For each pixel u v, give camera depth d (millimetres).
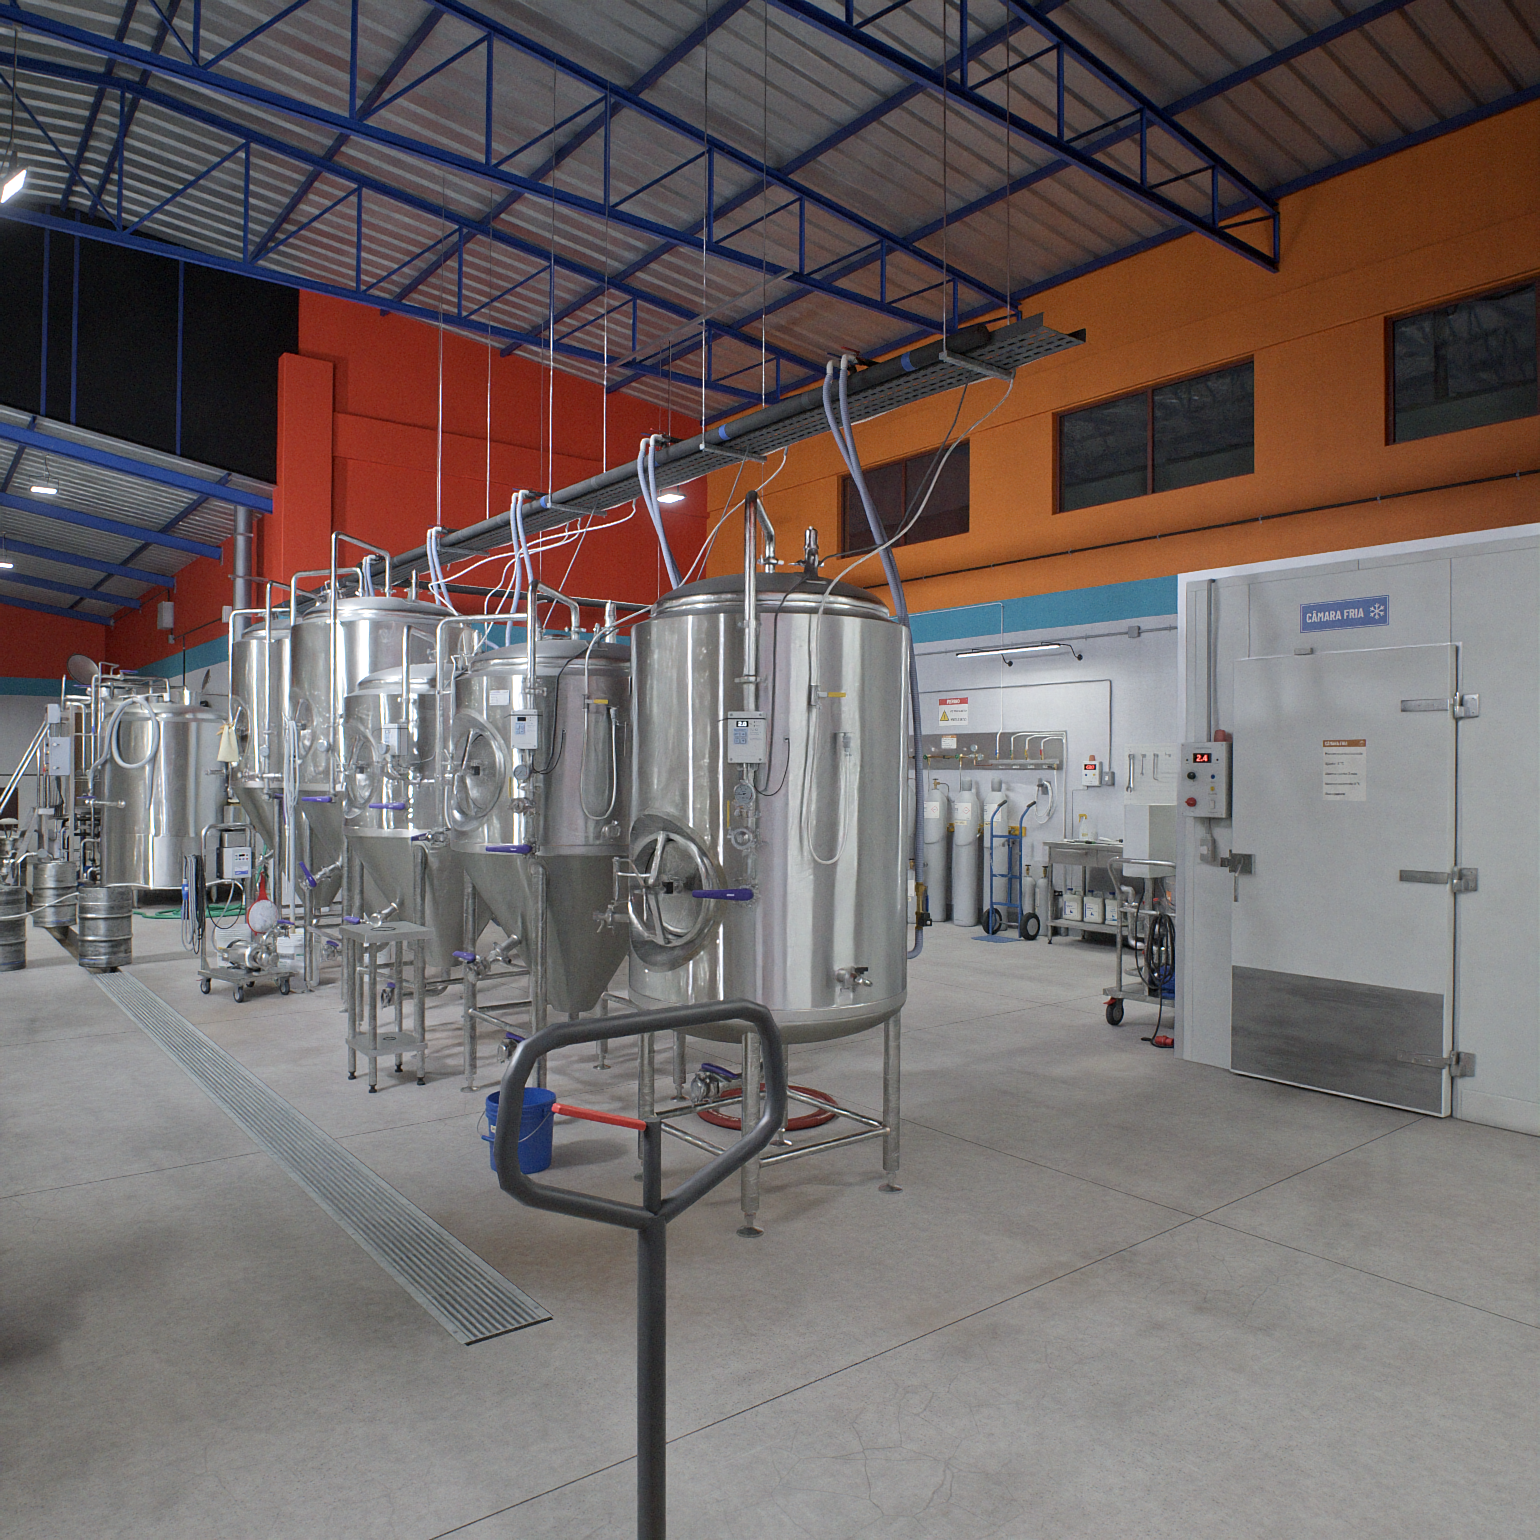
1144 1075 5691
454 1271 3409
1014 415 11064
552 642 4982
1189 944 5988
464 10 7571
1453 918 4949
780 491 13966
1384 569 5209
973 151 8852
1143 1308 3190
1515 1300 3212
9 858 12892
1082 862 9801
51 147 9619
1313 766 5378
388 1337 3000
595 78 8186
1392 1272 3409
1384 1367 2853
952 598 11754
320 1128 4763
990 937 10454
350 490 12299
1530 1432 2551
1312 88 7748
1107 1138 4701
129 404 11057
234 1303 3176
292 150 9376
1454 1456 2466
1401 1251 3560
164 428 11253
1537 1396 2703
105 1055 5921
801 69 8077
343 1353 2911
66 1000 7312
